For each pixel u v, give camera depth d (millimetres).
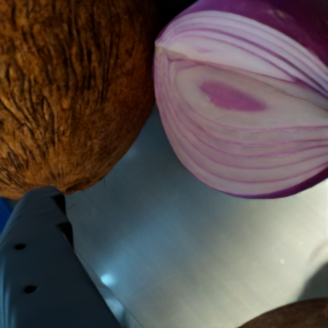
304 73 134
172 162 246
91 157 179
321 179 146
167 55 171
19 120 156
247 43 136
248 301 236
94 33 156
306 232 204
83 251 325
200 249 249
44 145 164
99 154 181
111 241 300
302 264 209
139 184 268
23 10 145
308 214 201
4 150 162
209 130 157
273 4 127
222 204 231
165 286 276
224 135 155
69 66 153
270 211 214
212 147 156
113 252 302
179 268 264
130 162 268
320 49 125
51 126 161
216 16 135
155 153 253
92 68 158
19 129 157
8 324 57
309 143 142
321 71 129
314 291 209
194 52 161
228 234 234
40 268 66
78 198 312
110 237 300
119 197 283
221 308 251
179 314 275
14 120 155
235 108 155
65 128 163
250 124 152
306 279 210
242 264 233
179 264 263
